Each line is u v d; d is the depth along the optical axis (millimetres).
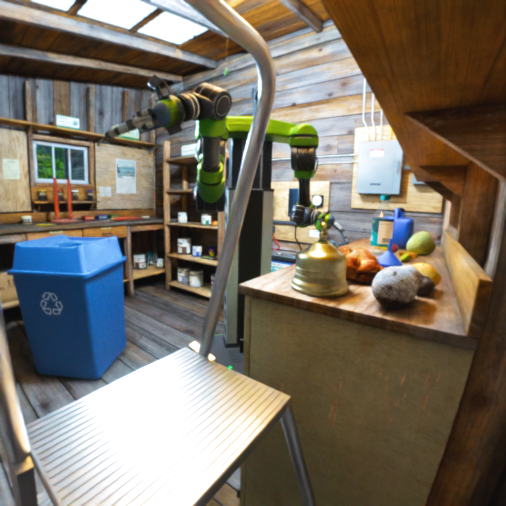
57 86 2572
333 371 505
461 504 401
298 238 2506
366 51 241
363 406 476
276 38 2336
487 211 763
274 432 618
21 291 1384
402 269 448
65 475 254
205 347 514
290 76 2324
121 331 1831
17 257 1355
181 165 3187
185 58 2443
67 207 2874
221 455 297
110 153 3093
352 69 1999
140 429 329
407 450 433
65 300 1391
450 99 329
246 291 592
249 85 2596
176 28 2042
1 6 1311
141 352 1872
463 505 399
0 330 208
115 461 278
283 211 2560
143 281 3613
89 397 378
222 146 1125
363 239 1506
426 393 406
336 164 2213
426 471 417
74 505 226
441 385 391
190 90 3087
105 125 3074
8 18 1363
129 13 1732
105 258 1574
